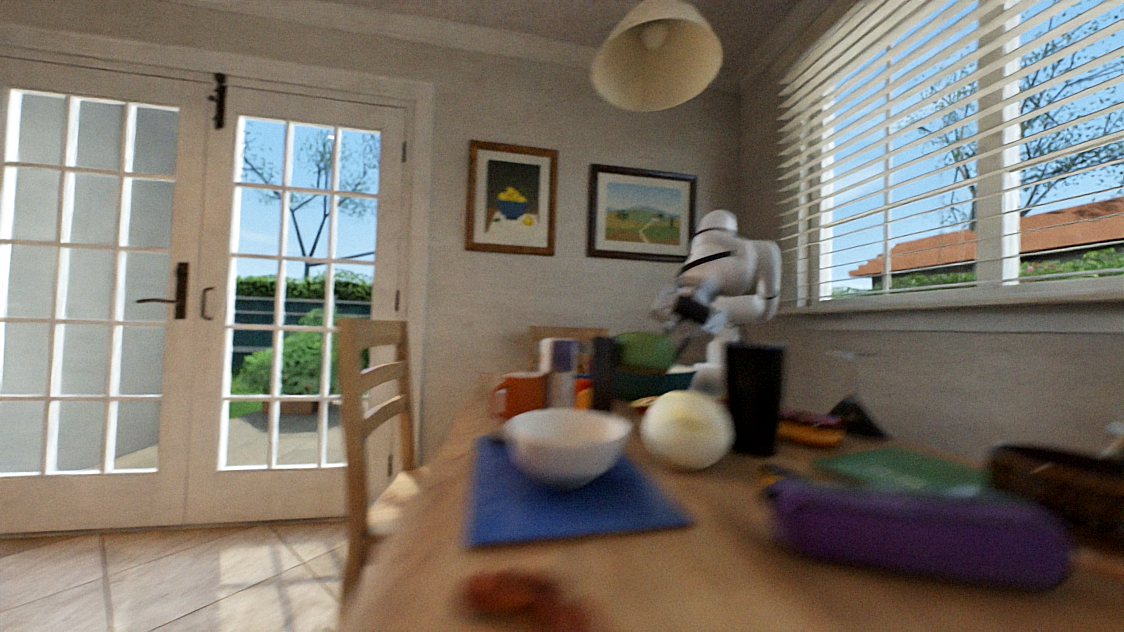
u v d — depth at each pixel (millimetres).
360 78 1690
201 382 1580
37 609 1112
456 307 1765
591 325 1879
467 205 1764
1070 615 243
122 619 1086
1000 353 933
